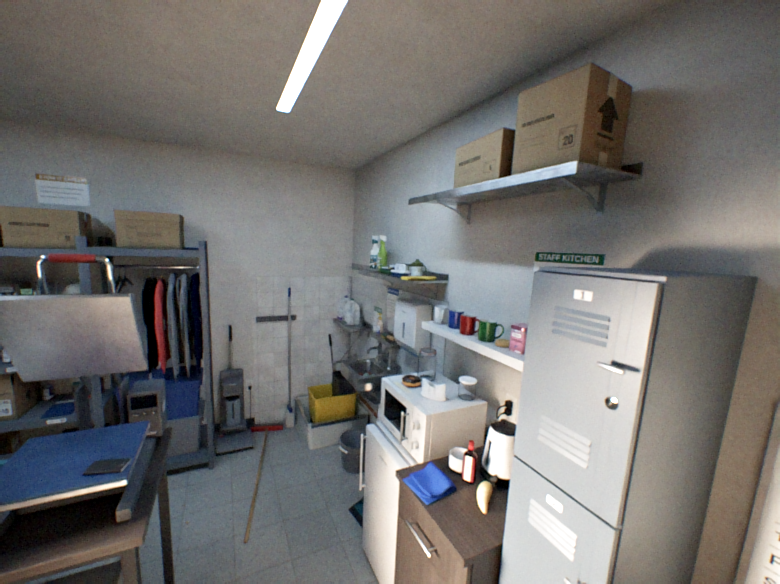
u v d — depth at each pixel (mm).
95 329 1207
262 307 3218
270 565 1929
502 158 1219
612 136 1058
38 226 2179
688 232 983
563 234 1343
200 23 1196
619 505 751
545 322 909
